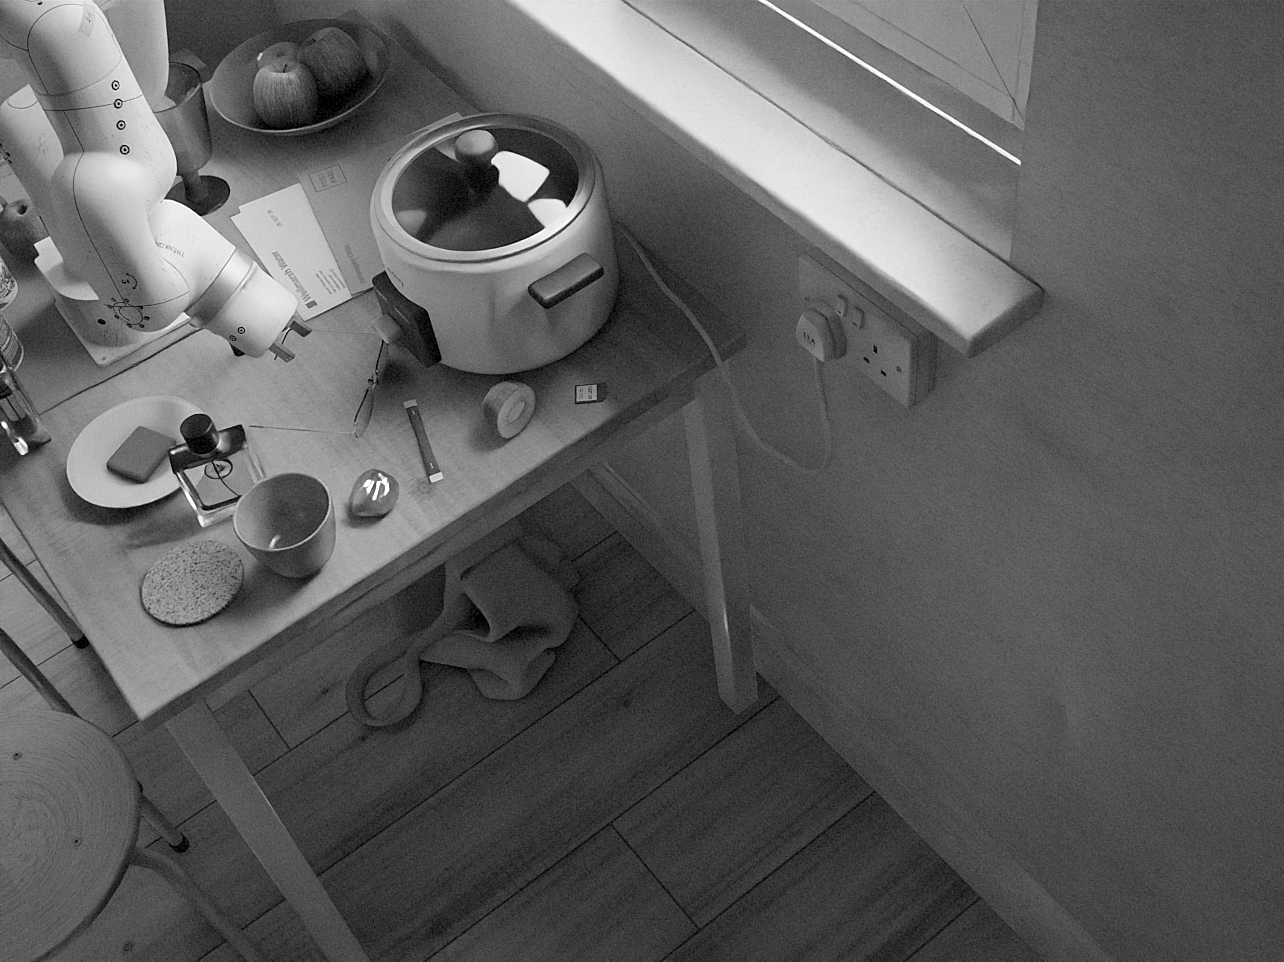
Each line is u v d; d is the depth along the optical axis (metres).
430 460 1.469
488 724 2.142
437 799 2.077
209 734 1.421
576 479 2.363
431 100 1.839
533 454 1.469
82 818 1.602
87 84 1.228
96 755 1.649
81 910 1.536
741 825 2.006
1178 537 1.184
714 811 2.022
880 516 1.594
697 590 2.172
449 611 2.156
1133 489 1.198
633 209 1.684
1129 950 1.673
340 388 1.552
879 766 1.954
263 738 2.167
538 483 1.523
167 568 1.422
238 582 1.402
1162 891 1.531
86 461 1.506
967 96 1.249
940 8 1.187
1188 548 1.181
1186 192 0.975
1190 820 1.408
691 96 1.339
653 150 1.565
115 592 1.418
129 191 1.271
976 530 1.442
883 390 1.442
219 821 2.092
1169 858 1.481
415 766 2.113
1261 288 0.967
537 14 1.442
